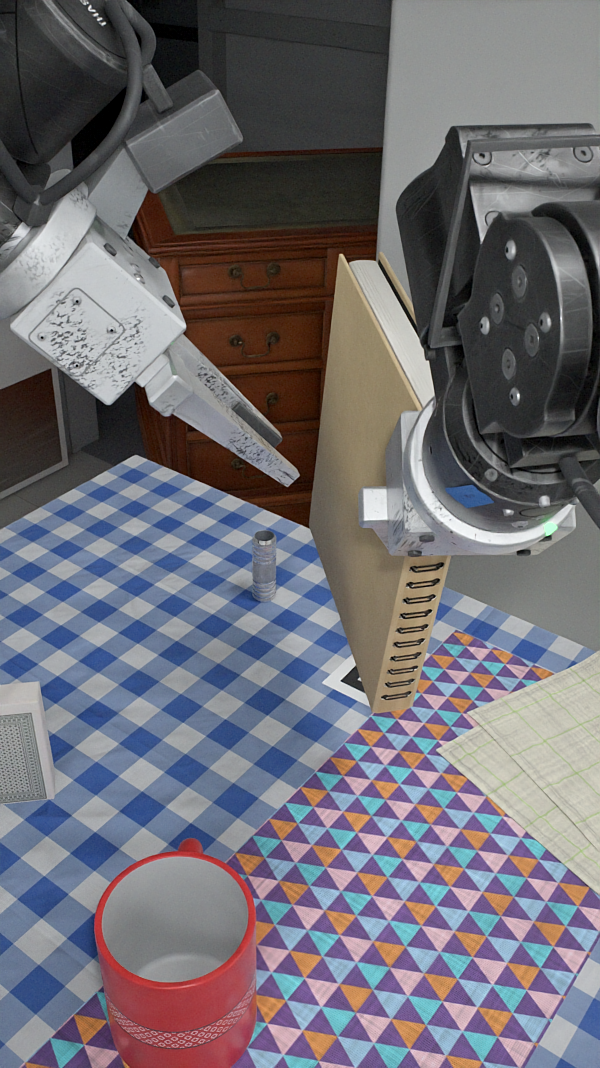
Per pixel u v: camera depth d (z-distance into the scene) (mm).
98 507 987
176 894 549
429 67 938
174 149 387
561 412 245
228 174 2534
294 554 927
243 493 2468
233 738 734
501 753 722
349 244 2154
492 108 918
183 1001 474
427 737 736
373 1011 559
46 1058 532
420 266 337
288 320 2242
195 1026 489
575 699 768
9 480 2652
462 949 592
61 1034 543
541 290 239
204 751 723
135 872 525
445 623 848
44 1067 528
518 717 751
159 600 867
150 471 1046
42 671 789
